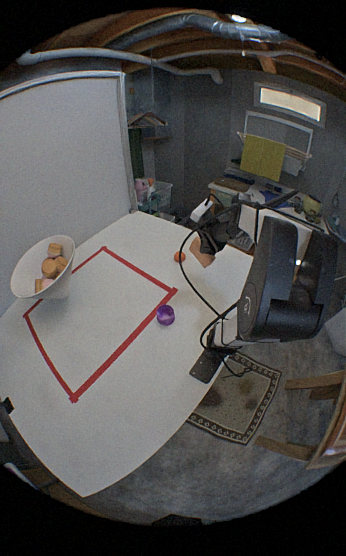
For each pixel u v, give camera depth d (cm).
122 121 58.1
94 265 70.7
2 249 42.5
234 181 133.2
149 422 30.1
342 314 93.7
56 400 30.4
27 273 46.4
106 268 69.3
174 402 34.6
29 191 44.2
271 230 11.5
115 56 34.9
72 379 36.8
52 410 27.3
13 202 39.8
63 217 65.2
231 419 78.5
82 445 20.9
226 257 72.8
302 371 94.0
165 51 49.4
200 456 57.6
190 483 35.9
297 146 93.8
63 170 52.9
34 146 34.9
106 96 42.7
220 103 106.0
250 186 138.2
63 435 21.6
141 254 74.9
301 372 93.7
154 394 36.3
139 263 71.0
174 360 43.6
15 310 51.5
